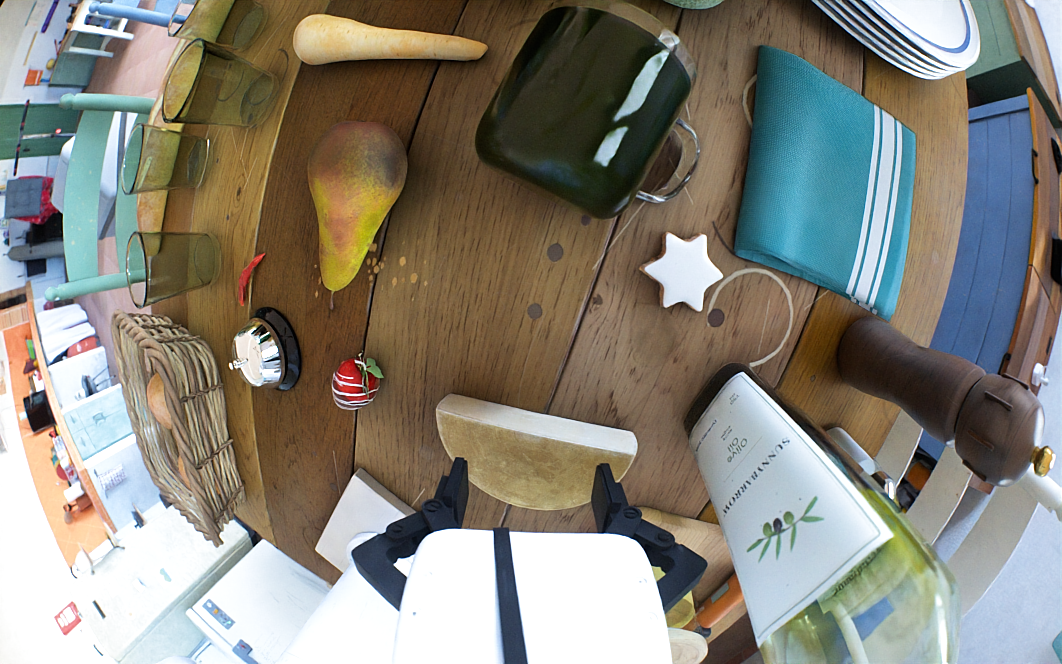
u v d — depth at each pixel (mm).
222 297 288
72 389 1487
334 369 277
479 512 288
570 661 78
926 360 117
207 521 285
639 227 208
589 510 268
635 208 206
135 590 742
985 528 137
